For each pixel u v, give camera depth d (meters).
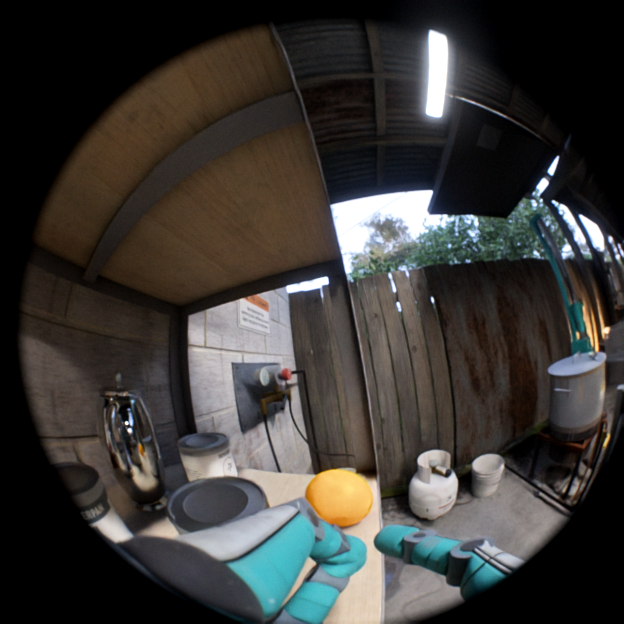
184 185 0.118
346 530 0.121
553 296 0.950
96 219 0.074
